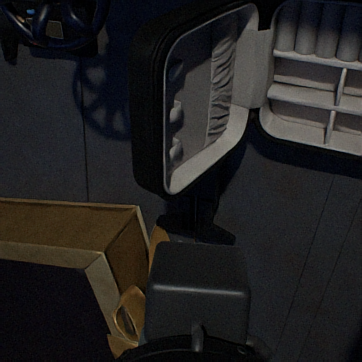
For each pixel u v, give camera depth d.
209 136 0.311
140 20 0.356
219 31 0.271
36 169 0.491
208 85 0.291
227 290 0.143
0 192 0.535
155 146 0.250
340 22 0.279
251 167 0.390
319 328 0.462
